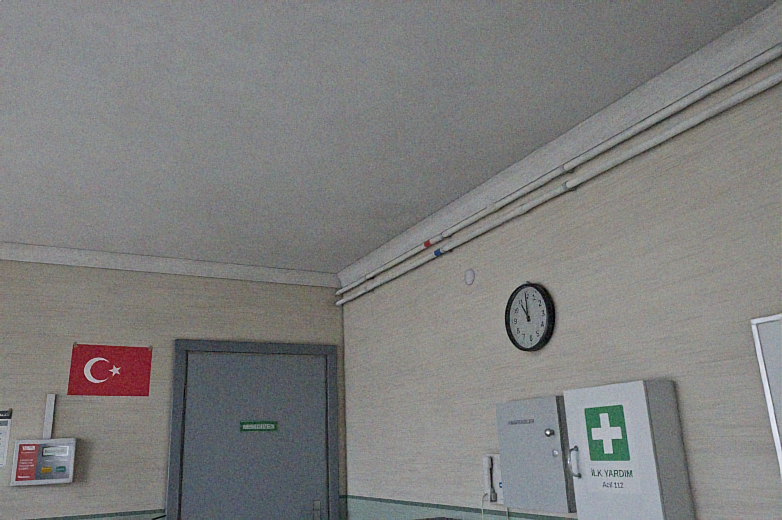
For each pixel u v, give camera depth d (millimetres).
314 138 2645
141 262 4105
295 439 4289
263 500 4088
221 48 2033
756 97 2035
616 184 2513
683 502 2072
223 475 4015
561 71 2238
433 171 3012
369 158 2849
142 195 3149
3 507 3458
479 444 3123
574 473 2325
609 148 2564
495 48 2092
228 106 2374
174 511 3816
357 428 4323
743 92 2010
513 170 2994
